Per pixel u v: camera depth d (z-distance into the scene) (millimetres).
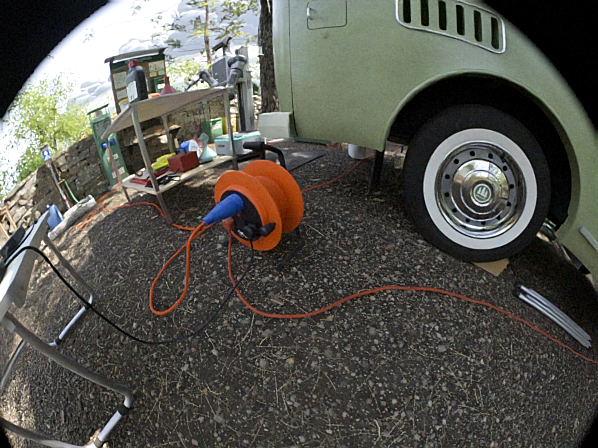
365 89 401
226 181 507
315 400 378
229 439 306
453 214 608
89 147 1284
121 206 1168
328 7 196
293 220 635
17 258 92
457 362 399
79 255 766
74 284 603
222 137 1465
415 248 731
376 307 544
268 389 396
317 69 407
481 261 595
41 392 212
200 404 358
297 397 384
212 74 1038
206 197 1081
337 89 441
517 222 403
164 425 307
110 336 451
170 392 368
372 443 298
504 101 253
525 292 532
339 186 1136
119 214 1068
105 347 421
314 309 545
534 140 196
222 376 412
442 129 402
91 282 615
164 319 513
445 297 551
